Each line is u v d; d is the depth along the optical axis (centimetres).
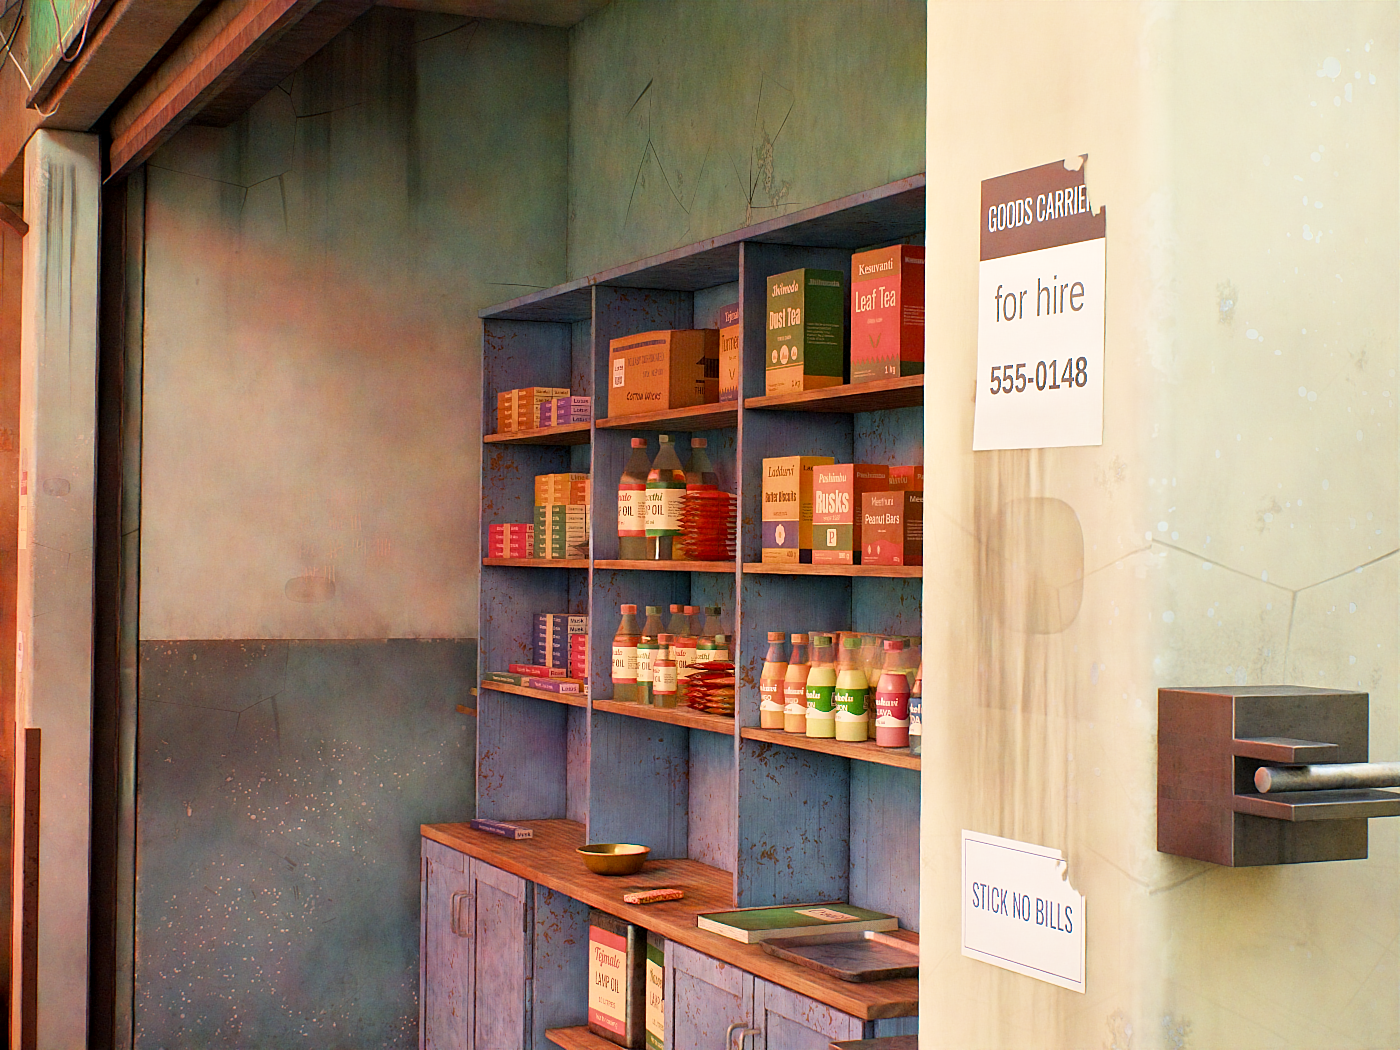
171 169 506.3
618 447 464.5
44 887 492.5
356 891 522.7
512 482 533.1
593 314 463.4
